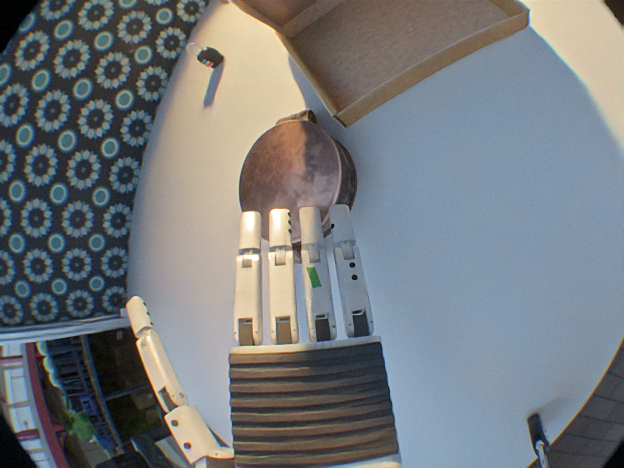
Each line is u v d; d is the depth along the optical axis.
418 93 0.182
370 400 0.094
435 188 0.180
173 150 0.369
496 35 0.132
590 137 0.106
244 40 0.294
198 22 0.387
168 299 0.374
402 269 0.192
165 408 0.096
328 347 0.111
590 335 0.105
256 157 0.215
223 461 0.079
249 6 0.145
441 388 0.171
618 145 0.088
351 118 0.203
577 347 0.111
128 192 0.443
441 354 0.174
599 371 0.092
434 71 0.171
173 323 0.369
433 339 0.178
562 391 0.111
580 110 0.108
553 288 0.130
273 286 0.135
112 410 1.920
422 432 0.174
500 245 0.155
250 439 0.081
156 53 0.357
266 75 0.266
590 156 0.109
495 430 0.139
